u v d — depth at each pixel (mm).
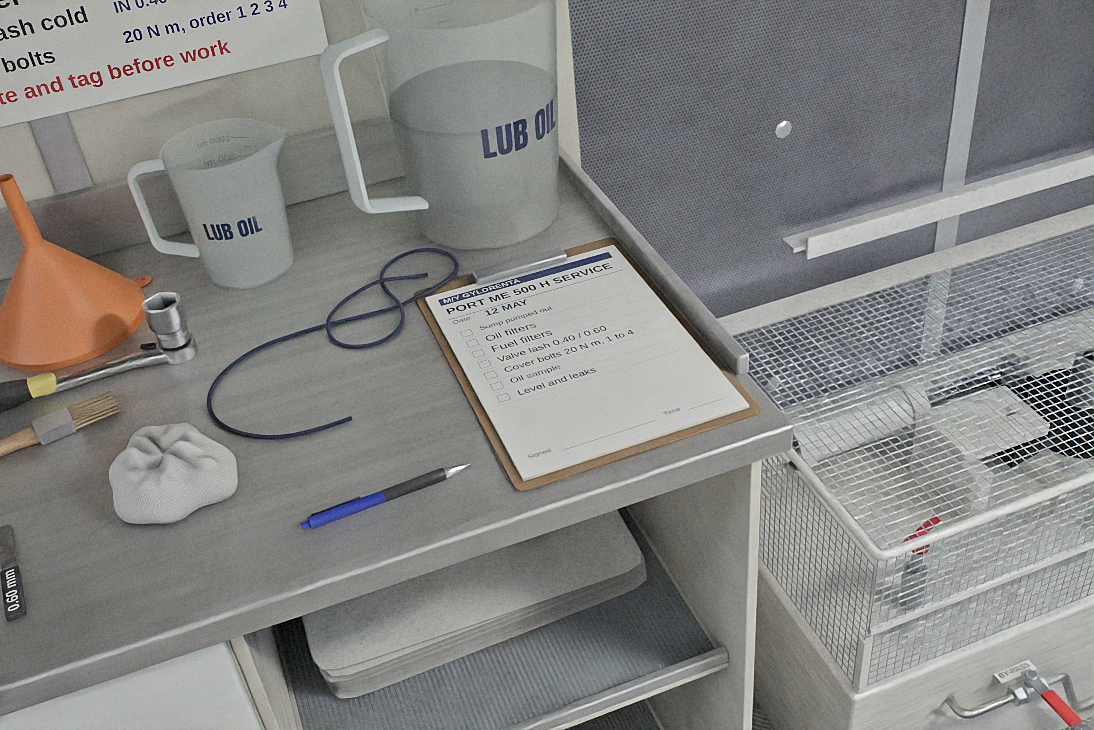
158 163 1173
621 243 1239
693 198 1596
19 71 1187
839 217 1712
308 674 1329
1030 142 1767
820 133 1612
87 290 1161
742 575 1169
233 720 976
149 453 984
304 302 1203
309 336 1154
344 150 1148
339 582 896
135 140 1275
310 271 1250
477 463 983
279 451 1018
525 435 996
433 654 1317
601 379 1048
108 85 1227
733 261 1685
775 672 1676
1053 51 1682
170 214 1323
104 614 883
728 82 1511
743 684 1266
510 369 1072
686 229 1621
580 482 953
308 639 1309
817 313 1692
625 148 1511
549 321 1127
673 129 1521
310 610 902
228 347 1151
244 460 1012
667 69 1468
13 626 881
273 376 1106
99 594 900
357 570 898
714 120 1537
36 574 924
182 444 973
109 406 1071
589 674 1295
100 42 1200
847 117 1614
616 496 955
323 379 1095
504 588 1343
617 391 1032
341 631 1313
